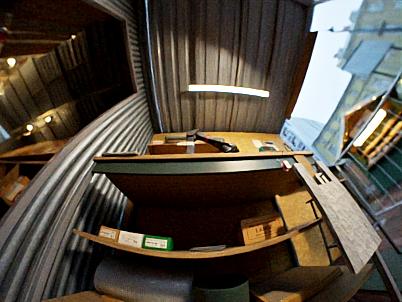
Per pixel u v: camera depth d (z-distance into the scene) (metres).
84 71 0.969
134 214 0.805
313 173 0.394
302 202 0.845
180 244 0.677
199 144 1.279
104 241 0.271
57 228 0.194
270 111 1.641
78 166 0.447
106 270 0.277
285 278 0.306
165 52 1.050
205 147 1.313
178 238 0.711
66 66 0.813
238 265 0.544
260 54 1.047
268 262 0.522
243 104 1.583
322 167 0.384
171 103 1.549
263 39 0.898
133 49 0.867
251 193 0.783
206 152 1.370
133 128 1.170
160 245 0.372
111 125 0.777
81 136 0.469
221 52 1.077
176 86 1.397
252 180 0.642
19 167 0.359
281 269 0.460
